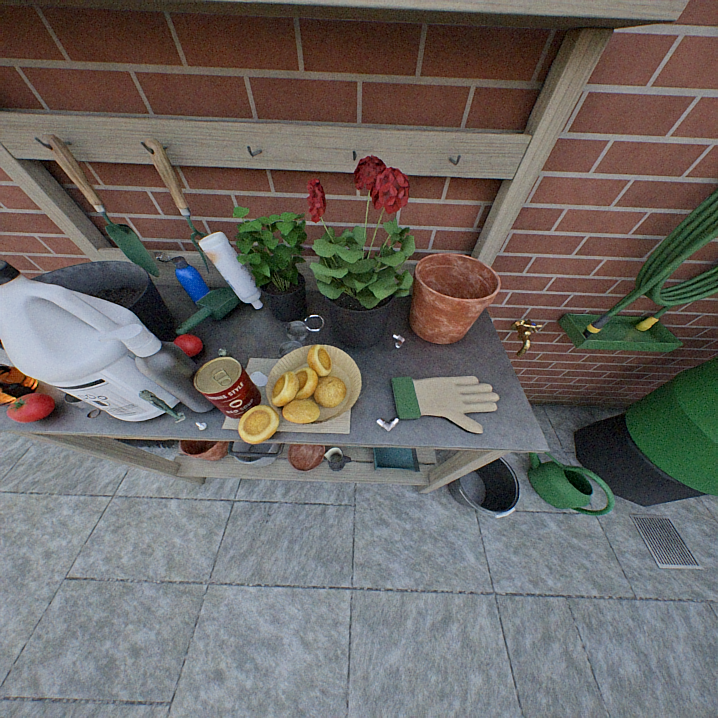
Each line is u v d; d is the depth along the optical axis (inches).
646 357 42.23
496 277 21.26
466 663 33.04
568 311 34.17
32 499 43.51
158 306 22.32
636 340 33.41
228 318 26.04
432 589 37.59
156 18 15.32
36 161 20.92
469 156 18.65
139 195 23.66
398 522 42.87
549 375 47.88
